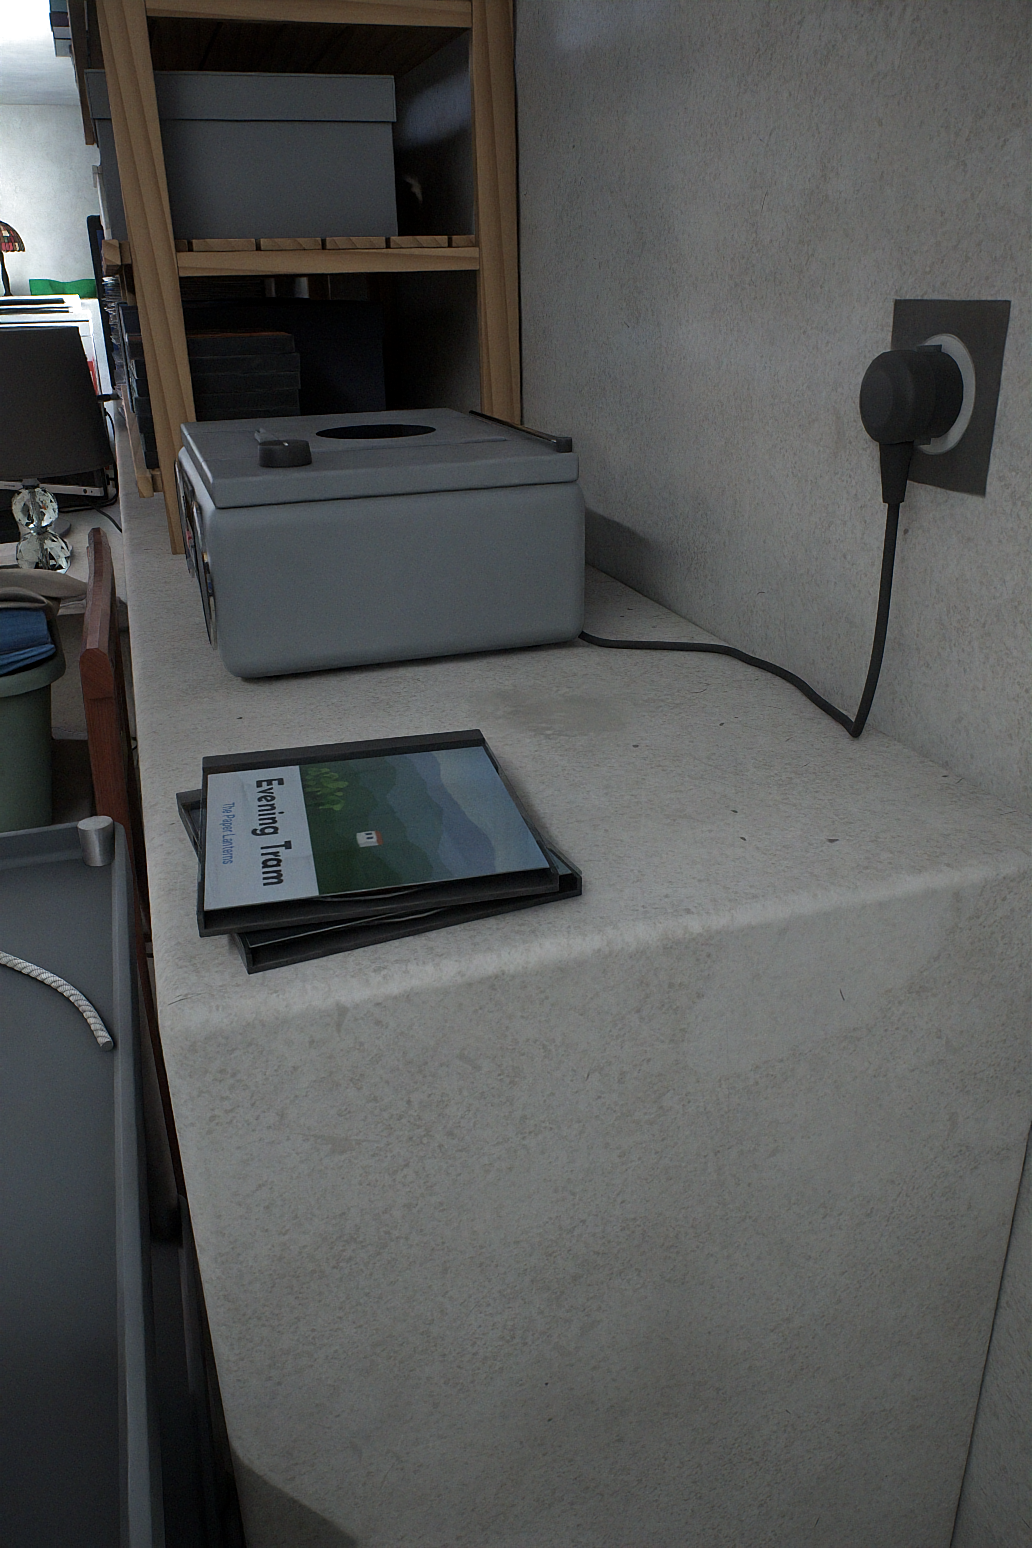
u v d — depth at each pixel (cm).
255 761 50.9
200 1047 37.4
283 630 65.2
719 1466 54.0
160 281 91.9
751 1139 46.6
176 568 95.2
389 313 143.3
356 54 111.9
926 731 55.6
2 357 186.5
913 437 50.5
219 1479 112.9
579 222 86.8
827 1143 48.1
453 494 65.8
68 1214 53.8
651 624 76.8
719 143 66.1
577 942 40.8
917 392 49.0
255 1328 42.4
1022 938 47.1
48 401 191.4
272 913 40.1
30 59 443.3
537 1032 41.3
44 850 87.0
